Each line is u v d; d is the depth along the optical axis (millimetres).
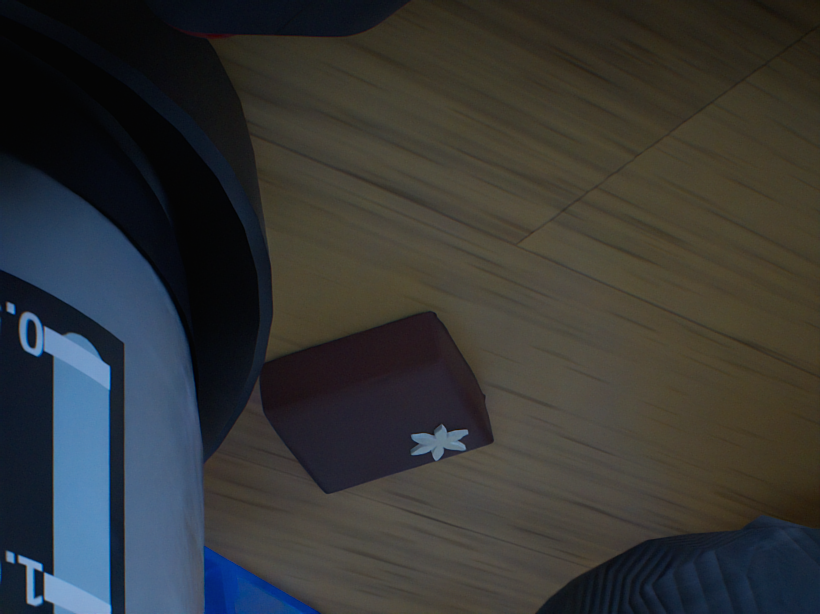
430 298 379
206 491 420
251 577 448
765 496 457
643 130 350
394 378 379
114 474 275
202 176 307
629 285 386
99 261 286
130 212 298
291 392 383
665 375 412
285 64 323
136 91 287
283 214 353
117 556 271
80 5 280
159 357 296
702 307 395
